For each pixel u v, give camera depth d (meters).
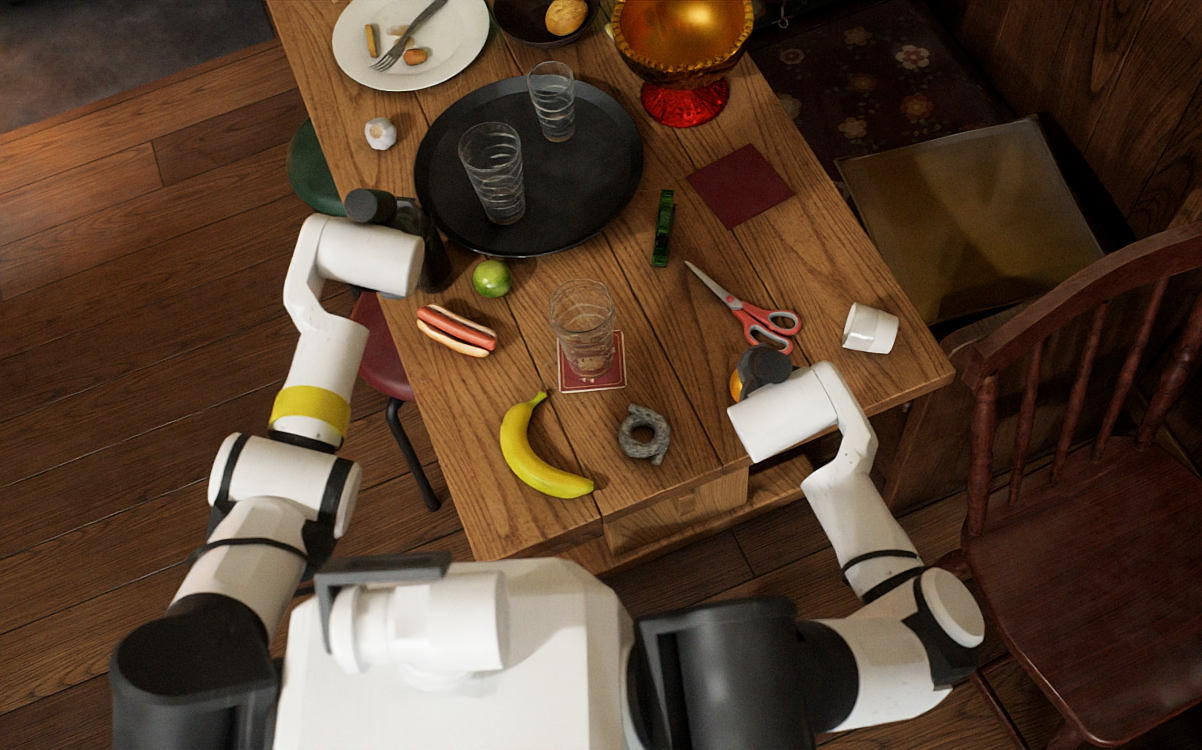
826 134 2.083
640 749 0.857
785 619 0.845
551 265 1.704
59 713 2.216
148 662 0.850
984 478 1.588
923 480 2.138
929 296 1.817
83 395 2.554
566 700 0.827
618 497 1.520
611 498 1.520
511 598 0.868
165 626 0.885
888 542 1.097
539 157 1.796
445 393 1.619
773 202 1.717
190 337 2.600
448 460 1.569
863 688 0.898
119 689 0.830
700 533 2.217
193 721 0.845
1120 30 1.759
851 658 0.896
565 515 1.515
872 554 1.091
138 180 2.835
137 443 2.483
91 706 2.217
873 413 1.572
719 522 2.212
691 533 2.206
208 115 2.915
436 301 1.693
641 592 2.220
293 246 2.694
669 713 0.848
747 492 2.232
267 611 0.973
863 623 0.961
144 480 2.438
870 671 0.909
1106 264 1.360
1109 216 1.973
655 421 1.533
